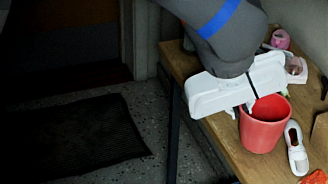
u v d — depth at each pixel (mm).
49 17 2314
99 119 2316
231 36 792
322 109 1245
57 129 2243
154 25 2384
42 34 2353
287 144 1109
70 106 2344
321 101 1266
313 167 1108
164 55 1329
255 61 978
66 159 2132
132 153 2192
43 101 2362
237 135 1148
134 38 2384
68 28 2388
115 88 2484
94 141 2221
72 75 2495
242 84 981
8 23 2252
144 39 2394
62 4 2300
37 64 2443
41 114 2288
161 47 1340
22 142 2167
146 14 2311
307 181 1050
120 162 2165
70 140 2208
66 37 2414
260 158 1108
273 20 1508
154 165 2177
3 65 2372
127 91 2479
